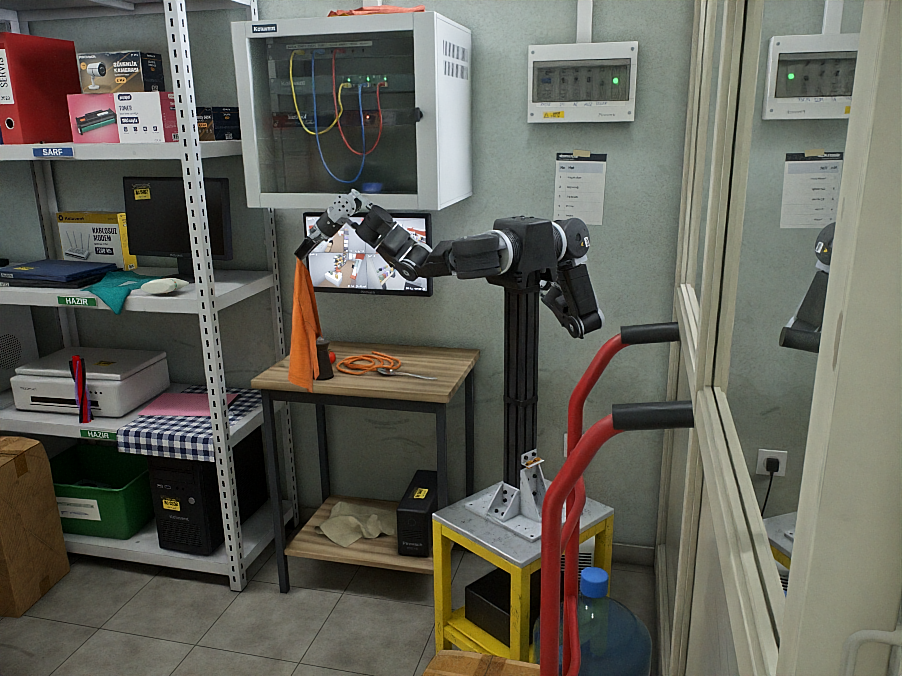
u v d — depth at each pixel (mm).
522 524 1869
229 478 2295
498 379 2471
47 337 2879
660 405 840
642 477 2444
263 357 2667
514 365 1825
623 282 2281
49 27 2510
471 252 1615
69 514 2548
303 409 2688
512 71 2187
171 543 2450
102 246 2574
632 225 2227
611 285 2292
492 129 2248
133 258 2611
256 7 2297
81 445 2821
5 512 2226
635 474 2447
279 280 2566
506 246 1662
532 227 1694
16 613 2290
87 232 2575
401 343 2520
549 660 965
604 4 2077
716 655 1083
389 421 2615
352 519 2460
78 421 2420
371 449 2665
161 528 2444
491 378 2476
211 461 2279
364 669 2061
